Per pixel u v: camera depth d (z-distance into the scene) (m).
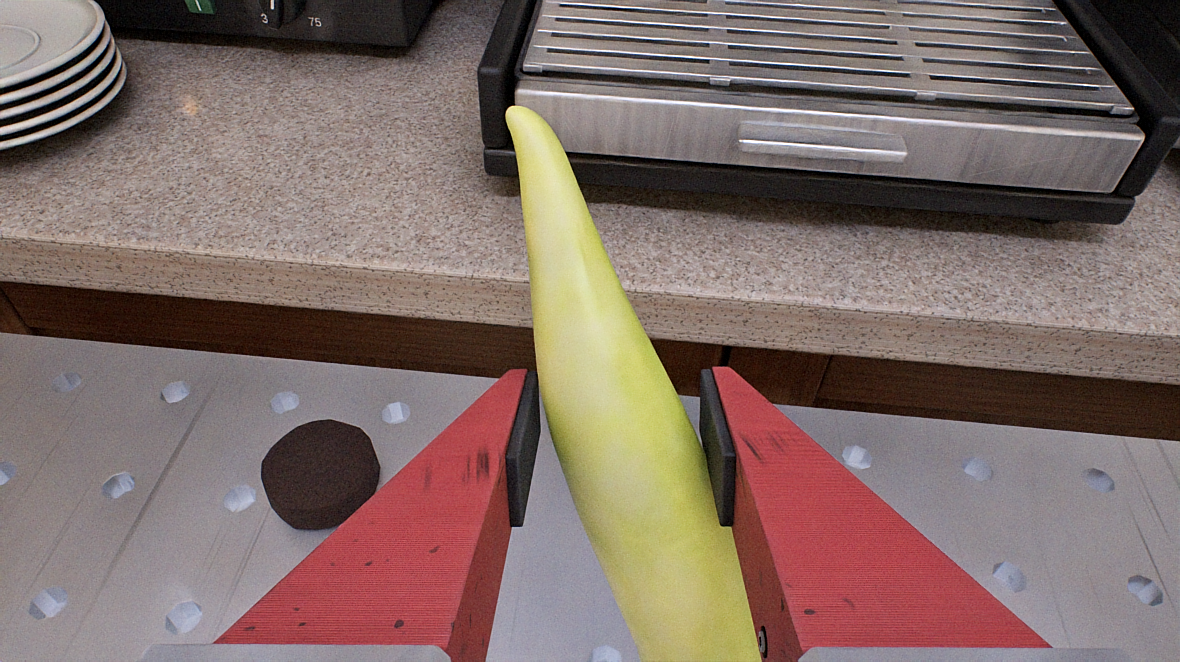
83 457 0.331
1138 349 0.397
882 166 0.393
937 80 0.391
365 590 0.086
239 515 0.314
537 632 0.284
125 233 0.418
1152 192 0.469
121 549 0.302
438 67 0.553
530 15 0.457
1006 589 0.300
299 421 0.347
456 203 0.444
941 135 0.378
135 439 0.338
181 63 0.548
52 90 0.466
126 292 0.441
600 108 0.385
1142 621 0.293
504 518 0.116
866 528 0.094
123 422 0.344
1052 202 0.407
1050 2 0.461
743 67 0.395
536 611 0.289
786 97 0.386
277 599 0.084
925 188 0.409
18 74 0.425
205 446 0.337
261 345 0.500
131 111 0.502
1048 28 0.436
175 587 0.292
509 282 0.406
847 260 0.418
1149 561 0.310
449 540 0.094
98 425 0.343
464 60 0.561
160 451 0.334
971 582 0.084
